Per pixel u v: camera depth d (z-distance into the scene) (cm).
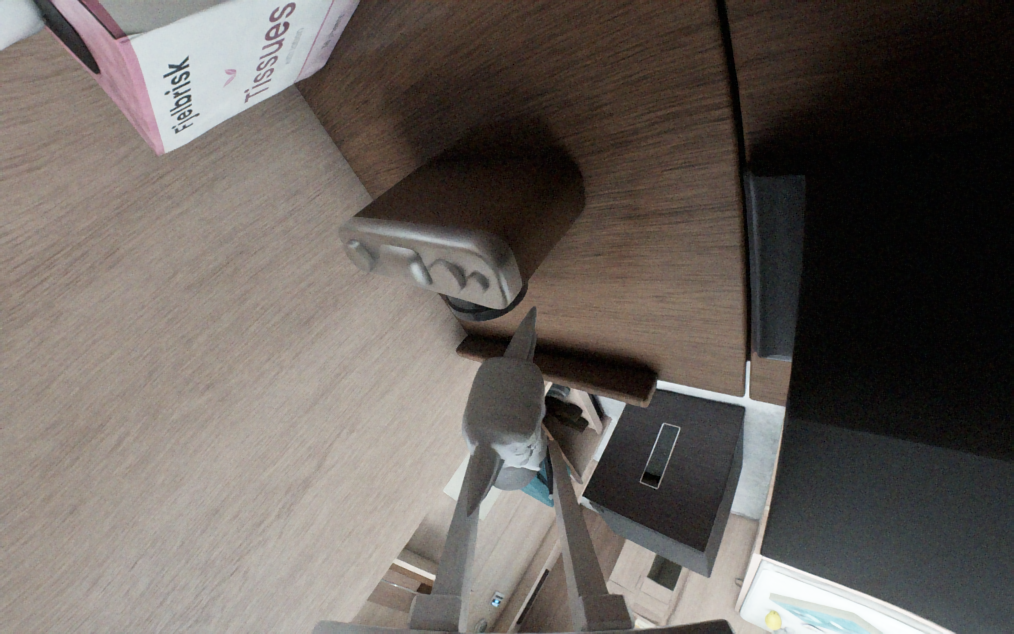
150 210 19.5
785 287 12.8
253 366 25.5
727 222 14.4
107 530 18.4
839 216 7.8
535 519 239.9
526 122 16.6
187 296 21.8
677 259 17.4
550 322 28.8
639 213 16.8
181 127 14.9
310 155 26.8
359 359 32.2
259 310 25.5
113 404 18.8
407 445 37.1
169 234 20.5
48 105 14.7
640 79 12.3
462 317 22.1
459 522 13.9
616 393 25.7
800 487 6.2
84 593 17.4
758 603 116.2
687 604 182.1
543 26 12.7
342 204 29.4
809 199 8.8
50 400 16.2
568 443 206.8
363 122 23.5
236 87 15.6
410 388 36.7
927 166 7.3
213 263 22.8
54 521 16.4
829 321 6.0
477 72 15.9
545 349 32.7
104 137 16.8
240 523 25.3
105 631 18.2
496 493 202.7
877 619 66.8
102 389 18.3
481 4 13.3
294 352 27.8
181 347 21.8
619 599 9.7
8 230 14.3
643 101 12.9
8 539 15.2
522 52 14.0
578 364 29.3
